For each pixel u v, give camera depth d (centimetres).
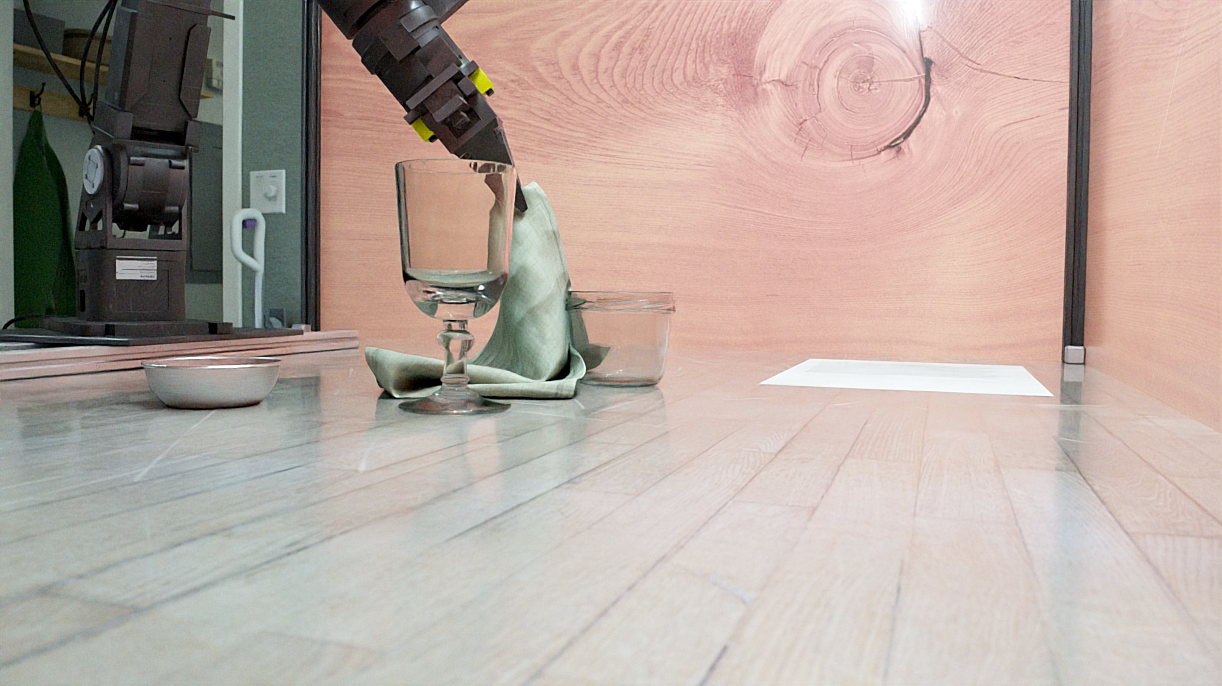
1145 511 31.4
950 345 107.2
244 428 47.4
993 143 104.8
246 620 20.2
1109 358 84.8
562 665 18.1
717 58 114.2
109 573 23.2
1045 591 22.8
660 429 49.2
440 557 25.3
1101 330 89.6
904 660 18.5
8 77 304.6
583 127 119.9
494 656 18.5
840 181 110.3
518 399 61.6
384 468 37.6
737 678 17.6
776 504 32.2
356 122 130.3
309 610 20.9
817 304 111.7
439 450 41.9
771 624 20.5
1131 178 76.5
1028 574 24.2
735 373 83.1
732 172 114.2
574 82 120.0
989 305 105.7
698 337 116.5
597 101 119.2
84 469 36.1
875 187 109.1
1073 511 31.3
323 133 132.1
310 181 130.8
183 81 86.2
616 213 119.1
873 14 108.2
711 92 114.6
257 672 17.4
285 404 57.2
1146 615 21.0
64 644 18.5
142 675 17.1
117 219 89.0
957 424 52.3
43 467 36.3
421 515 29.9
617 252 119.3
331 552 25.6
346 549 25.9
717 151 114.7
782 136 112.1
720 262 115.2
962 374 84.5
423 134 67.0
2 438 42.8
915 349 108.5
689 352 110.4
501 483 35.1
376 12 65.1
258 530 27.7
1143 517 30.5
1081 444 45.6
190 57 85.8
